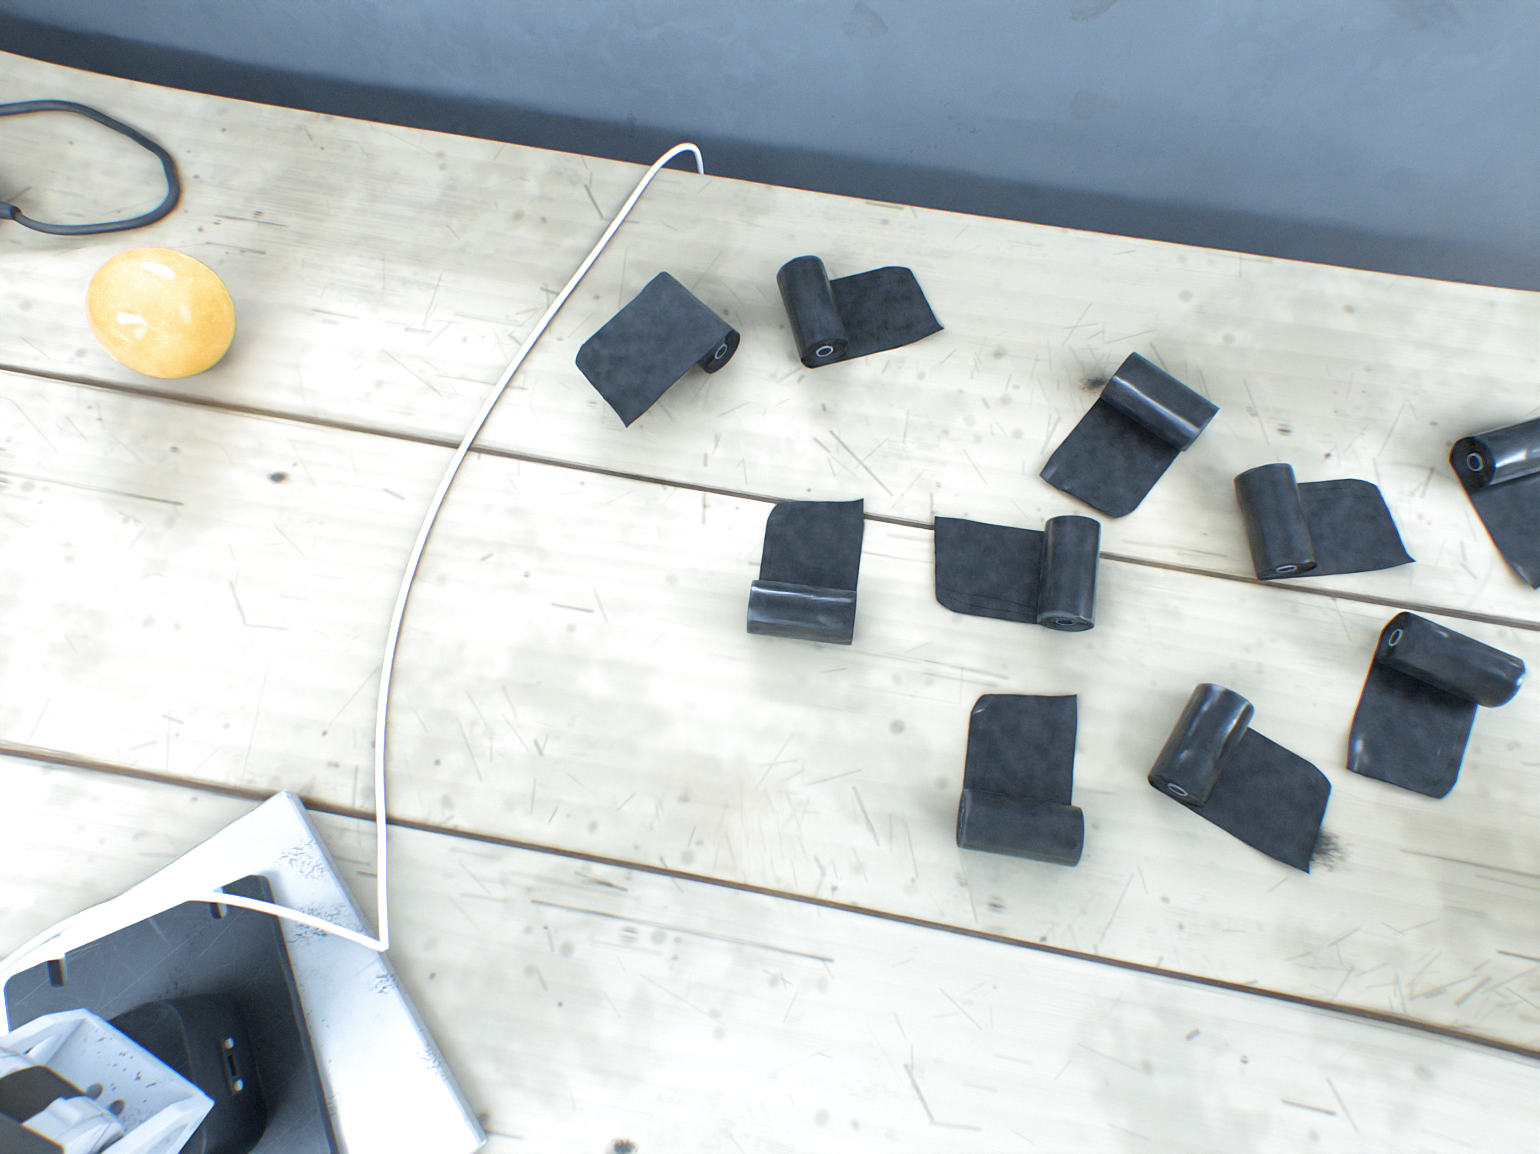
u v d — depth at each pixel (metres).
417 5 0.873
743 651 0.637
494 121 0.990
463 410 0.689
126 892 0.583
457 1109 0.549
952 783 0.612
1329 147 0.837
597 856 0.603
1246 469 0.671
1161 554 0.654
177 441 0.684
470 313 0.711
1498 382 0.688
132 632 0.645
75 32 0.996
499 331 0.707
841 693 0.629
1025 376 0.693
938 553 0.652
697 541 0.660
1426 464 0.671
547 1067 0.569
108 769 0.619
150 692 0.634
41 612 0.649
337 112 1.022
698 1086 0.565
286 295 0.716
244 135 0.756
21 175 0.746
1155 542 0.657
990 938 0.588
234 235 0.731
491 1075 0.568
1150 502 0.665
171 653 0.641
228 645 0.642
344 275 0.721
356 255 0.726
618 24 0.851
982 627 0.641
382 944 0.560
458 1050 0.572
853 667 0.634
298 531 0.664
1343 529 0.656
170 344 0.641
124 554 0.660
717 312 0.710
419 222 0.733
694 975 0.582
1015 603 0.644
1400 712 0.621
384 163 0.748
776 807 0.609
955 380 0.693
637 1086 0.565
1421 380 0.689
